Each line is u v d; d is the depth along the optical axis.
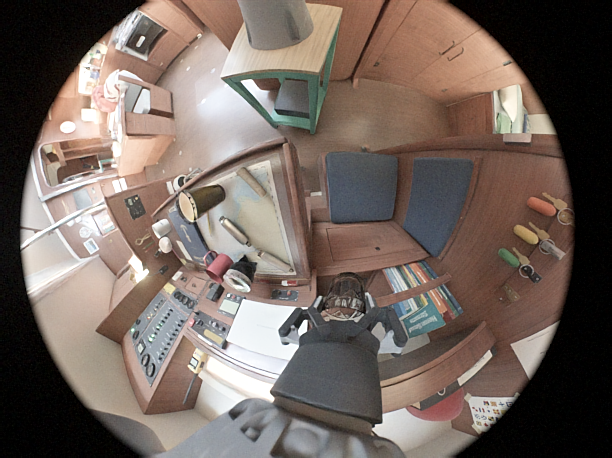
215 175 0.226
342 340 0.068
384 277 0.299
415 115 0.350
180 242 0.419
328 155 0.449
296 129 0.707
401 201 0.467
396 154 0.391
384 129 0.557
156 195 0.389
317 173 0.909
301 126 0.600
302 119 0.558
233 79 0.127
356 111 0.528
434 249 0.230
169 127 0.477
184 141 0.703
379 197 0.506
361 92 0.399
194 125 0.609
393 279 0.288
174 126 0.541
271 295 0.388
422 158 0.216
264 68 0.104
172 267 0.507
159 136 0.426
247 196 0.253
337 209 0.587
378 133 0.597
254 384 0.157
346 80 0.352
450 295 0.122
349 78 0.332
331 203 0.579
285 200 0.250
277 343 0.197
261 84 0.375
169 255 0.500
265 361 0.170
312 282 0.356
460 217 0.123
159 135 0.414
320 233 0.596
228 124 0.666
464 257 0.110
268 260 0.315
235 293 0.403
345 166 0.460
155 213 0.304
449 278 0.154
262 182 0.232
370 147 0.692
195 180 0.209
